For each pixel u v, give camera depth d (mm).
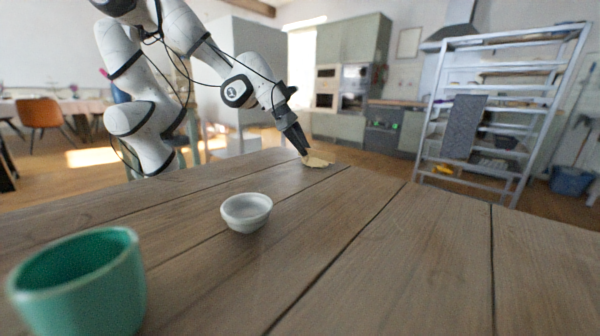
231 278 275
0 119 3586
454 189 2360
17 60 4140
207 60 681
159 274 278
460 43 2647
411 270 295
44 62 4392
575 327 227
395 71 3645
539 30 1139
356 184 561
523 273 295
